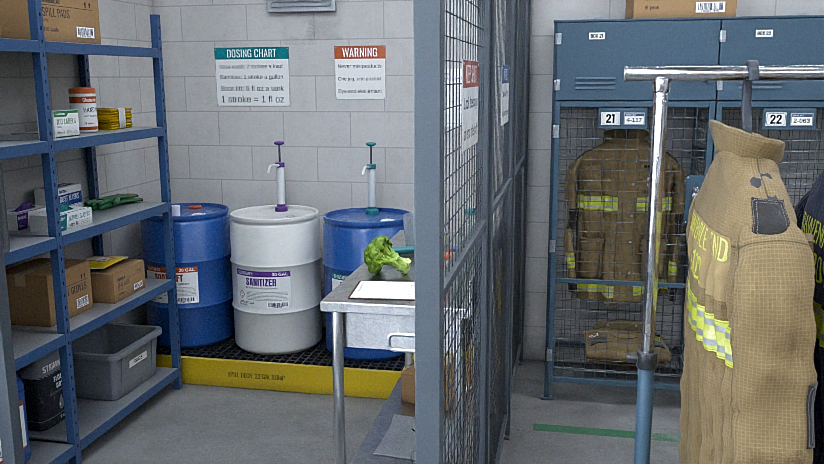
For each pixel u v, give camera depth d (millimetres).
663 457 3429
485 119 2374
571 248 4170
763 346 1283
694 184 3693
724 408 1413
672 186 4058
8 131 3516
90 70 4097
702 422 1552
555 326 4549
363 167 4229
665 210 4087
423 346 1539
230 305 4534
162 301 4343
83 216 3402
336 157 4629
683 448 1783
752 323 1281
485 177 2406
